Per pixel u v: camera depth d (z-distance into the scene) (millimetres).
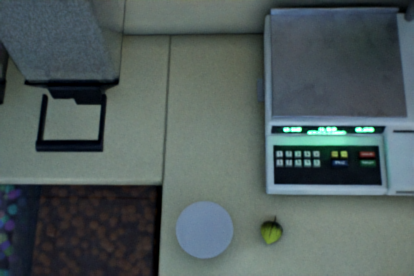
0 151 1454
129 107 1475
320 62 1351
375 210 1348
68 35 992
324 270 1308
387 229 1331
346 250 1320
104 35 1023
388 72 1332
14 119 1483
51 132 1464
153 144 1437
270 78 1362
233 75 1489
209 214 1368
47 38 1002
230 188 1386
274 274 1311
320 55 1357
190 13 1459
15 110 1491
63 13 935
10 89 1513
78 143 1116
